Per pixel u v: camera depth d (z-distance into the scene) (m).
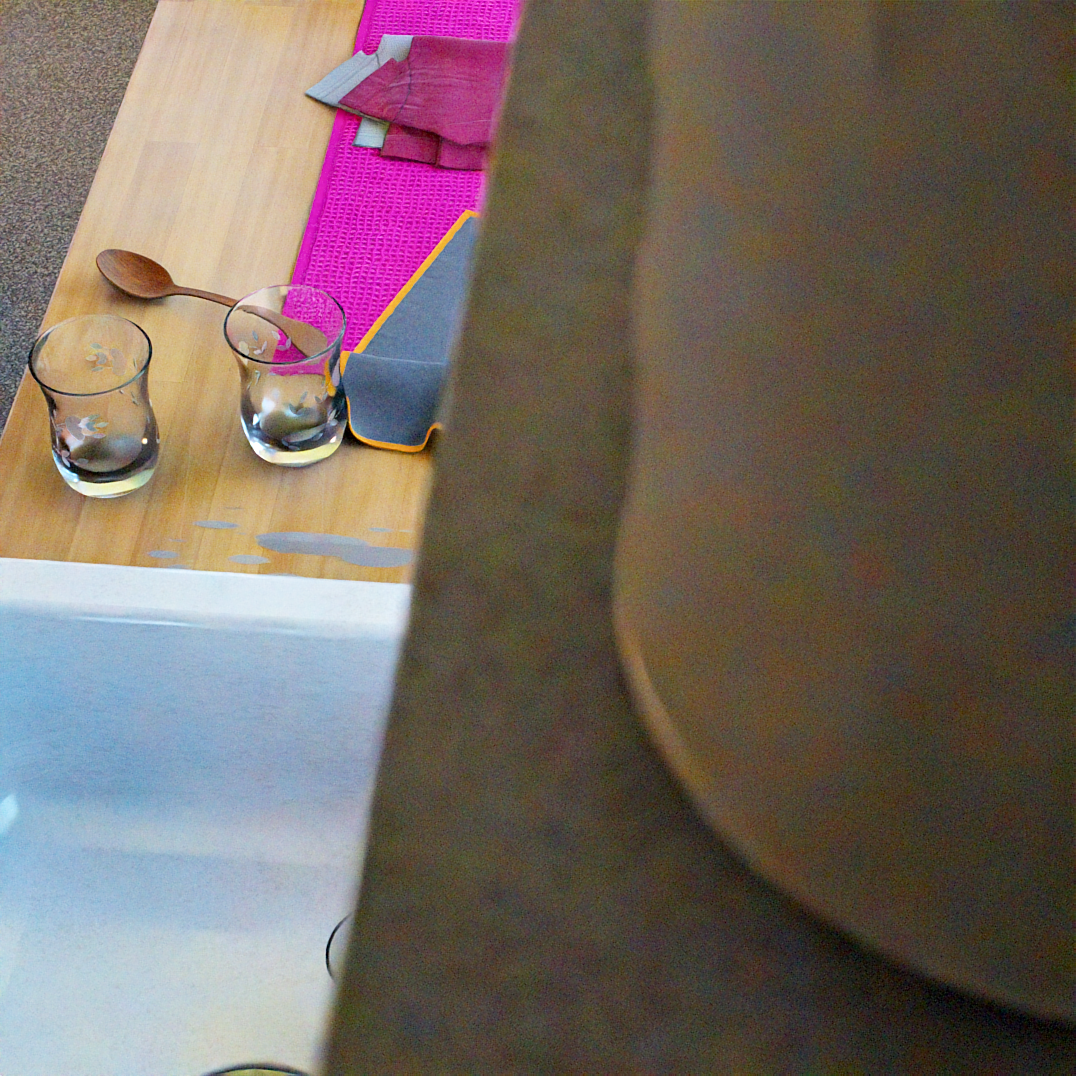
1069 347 0.233
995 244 0.230
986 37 0.222
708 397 0.278
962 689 0.265
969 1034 0.296
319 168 1.992
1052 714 0.261
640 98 0.421
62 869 1.728
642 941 0.305
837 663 0.277
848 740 0.282
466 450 0.364
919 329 0.241
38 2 3.636
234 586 1.665
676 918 0.308
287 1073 1.619
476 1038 0.296
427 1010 0.299
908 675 0.270
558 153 0.411
